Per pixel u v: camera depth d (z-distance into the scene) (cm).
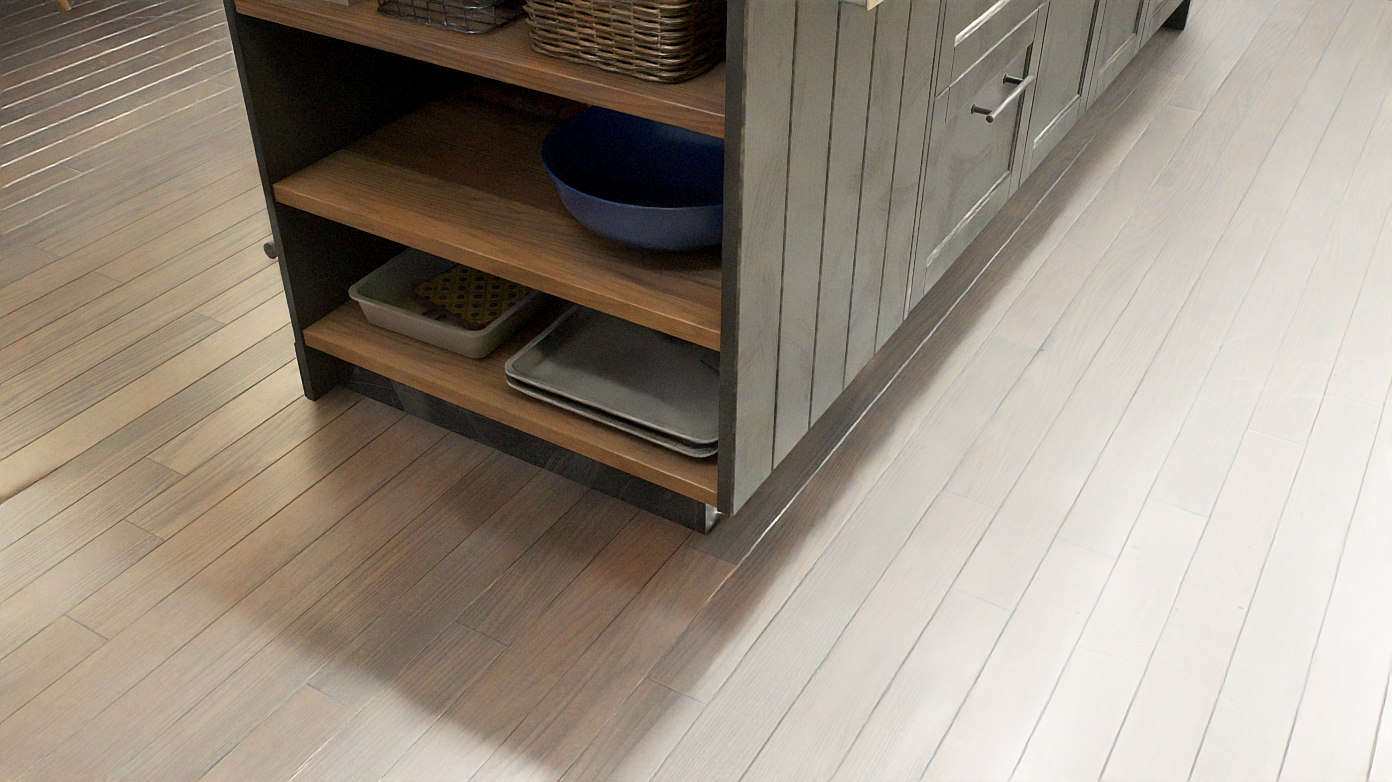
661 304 148.9
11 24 321.4
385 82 185.6
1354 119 280.7
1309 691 149.2
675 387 171.1
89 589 161.2
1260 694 148.8
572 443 167.5
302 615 157.9
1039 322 213.1
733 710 146.3
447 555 166.8
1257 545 169.4
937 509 174.8
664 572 164.4
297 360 190.5
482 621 157.2
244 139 268.1
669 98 132.2
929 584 163.0
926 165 181.1
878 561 166.4
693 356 177.1
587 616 158.1
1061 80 235.2
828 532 170.8
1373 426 190.7
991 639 155.5
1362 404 195.1
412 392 188.1
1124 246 234.1
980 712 146.4
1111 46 262.2
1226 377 200.7
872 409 193.1
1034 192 251.3
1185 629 157.1
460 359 180.8
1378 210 246.3
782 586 162.5
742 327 142.8
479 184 173.2
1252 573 165.1
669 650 153.6
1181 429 189.7
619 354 177.3
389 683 149.3
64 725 143.9
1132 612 159.3
